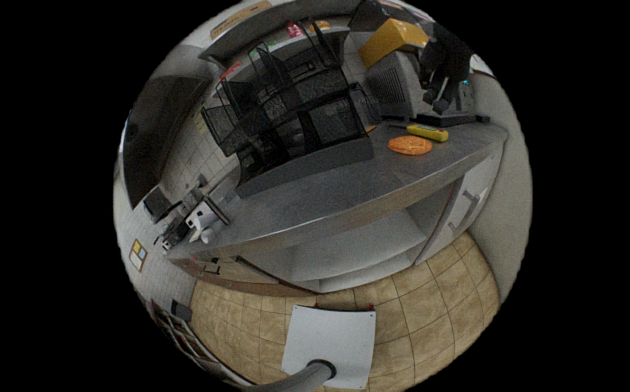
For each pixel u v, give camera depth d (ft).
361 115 1.917
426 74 0.253
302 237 0.518
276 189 0.854
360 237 1.769
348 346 0.798
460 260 1.340
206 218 0.670
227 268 1.107
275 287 1.558
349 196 0.490
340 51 0.918
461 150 0.365
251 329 1.718
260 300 2.614
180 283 2.454
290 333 1.150
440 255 1.807
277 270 1.418
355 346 0.768
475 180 0.549
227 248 0.584
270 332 1.676
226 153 0.925
